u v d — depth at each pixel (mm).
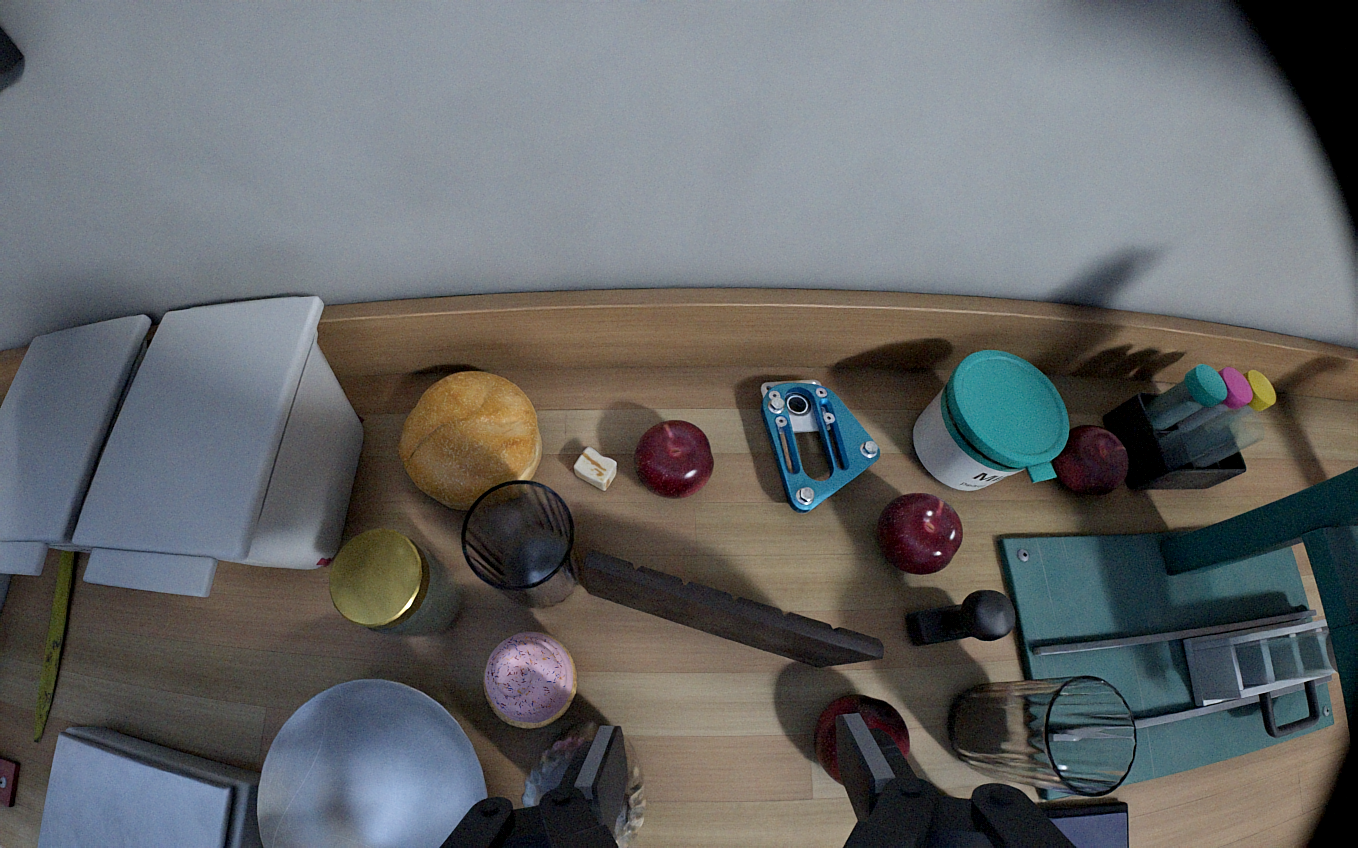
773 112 237
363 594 282
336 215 308
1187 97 175
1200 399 282
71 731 308
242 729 337
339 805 305
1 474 283
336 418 365
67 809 275
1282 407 359
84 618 380
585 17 200
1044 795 270
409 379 446
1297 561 300
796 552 358
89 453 284
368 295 381
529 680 288
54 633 368
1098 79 184
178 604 379
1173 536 321
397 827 304
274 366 292
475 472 353
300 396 310
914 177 262
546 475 398
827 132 244
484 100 239
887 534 325
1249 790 242
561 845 96
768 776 302
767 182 278
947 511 311
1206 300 303
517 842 114
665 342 396
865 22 189
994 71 196
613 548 371
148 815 274
